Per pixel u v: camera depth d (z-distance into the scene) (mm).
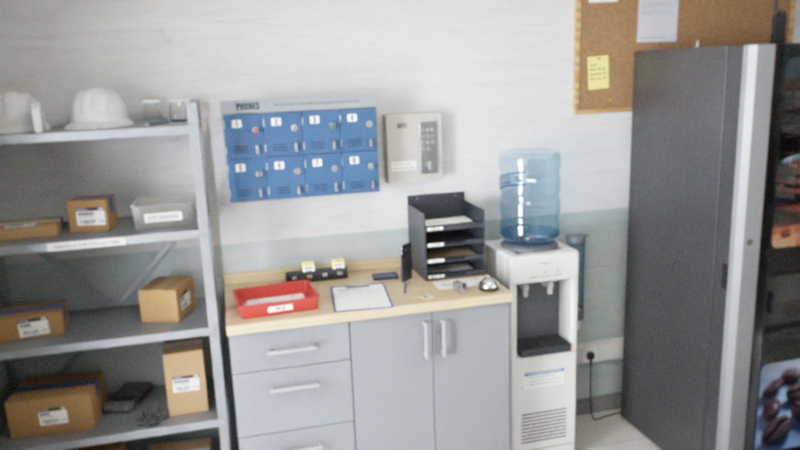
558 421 3161
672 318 3092
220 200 2975
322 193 2859
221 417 2732
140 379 3047
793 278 2830
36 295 2871
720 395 2825
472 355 2833
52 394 2661
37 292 2869
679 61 2889
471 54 3114
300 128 2783
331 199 3093
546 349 3043
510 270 2954
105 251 2902
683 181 2933
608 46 3251
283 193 2819
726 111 2650
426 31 3044
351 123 2829
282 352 2590
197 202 2543
